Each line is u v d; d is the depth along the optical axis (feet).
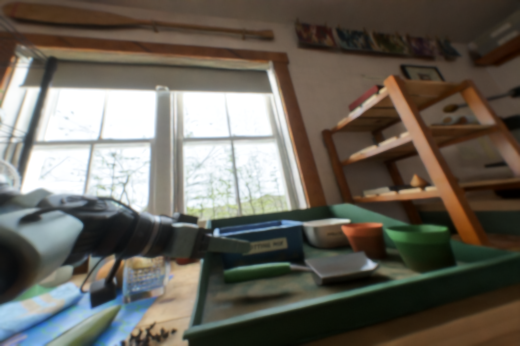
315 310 0.618
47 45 2.638
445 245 0.922
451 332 0.594
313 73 3.513
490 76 4.619
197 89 2.919
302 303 0.618
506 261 0.791
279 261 1.369
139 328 0.765
